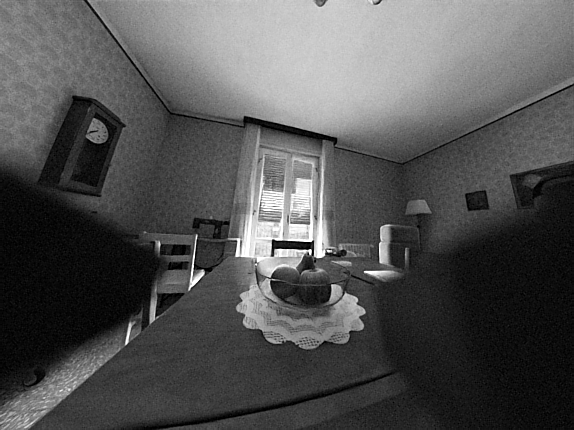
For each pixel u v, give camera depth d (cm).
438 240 236.0
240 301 29.1
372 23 106.4
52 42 77.2
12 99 66.8
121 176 141.8
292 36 120.1
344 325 22.7
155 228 177.2
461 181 210.9
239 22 111.2
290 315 25.0
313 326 22.4
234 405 11.0
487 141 182.1
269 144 238.1
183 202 191.1
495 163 173.4
